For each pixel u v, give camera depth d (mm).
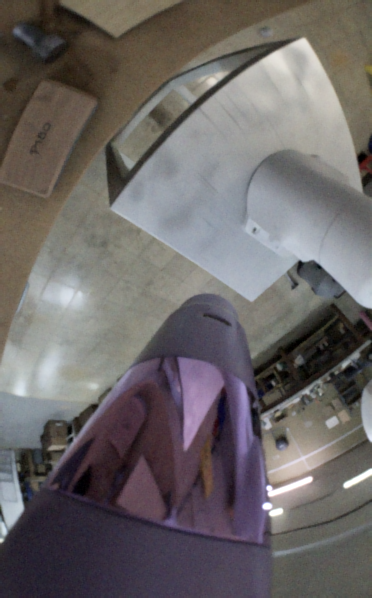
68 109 125
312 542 840
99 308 1455
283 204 248
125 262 1268
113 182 291
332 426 4198
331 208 193
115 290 1394
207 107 189
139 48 112
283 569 691
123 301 1489
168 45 116
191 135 211
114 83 136
